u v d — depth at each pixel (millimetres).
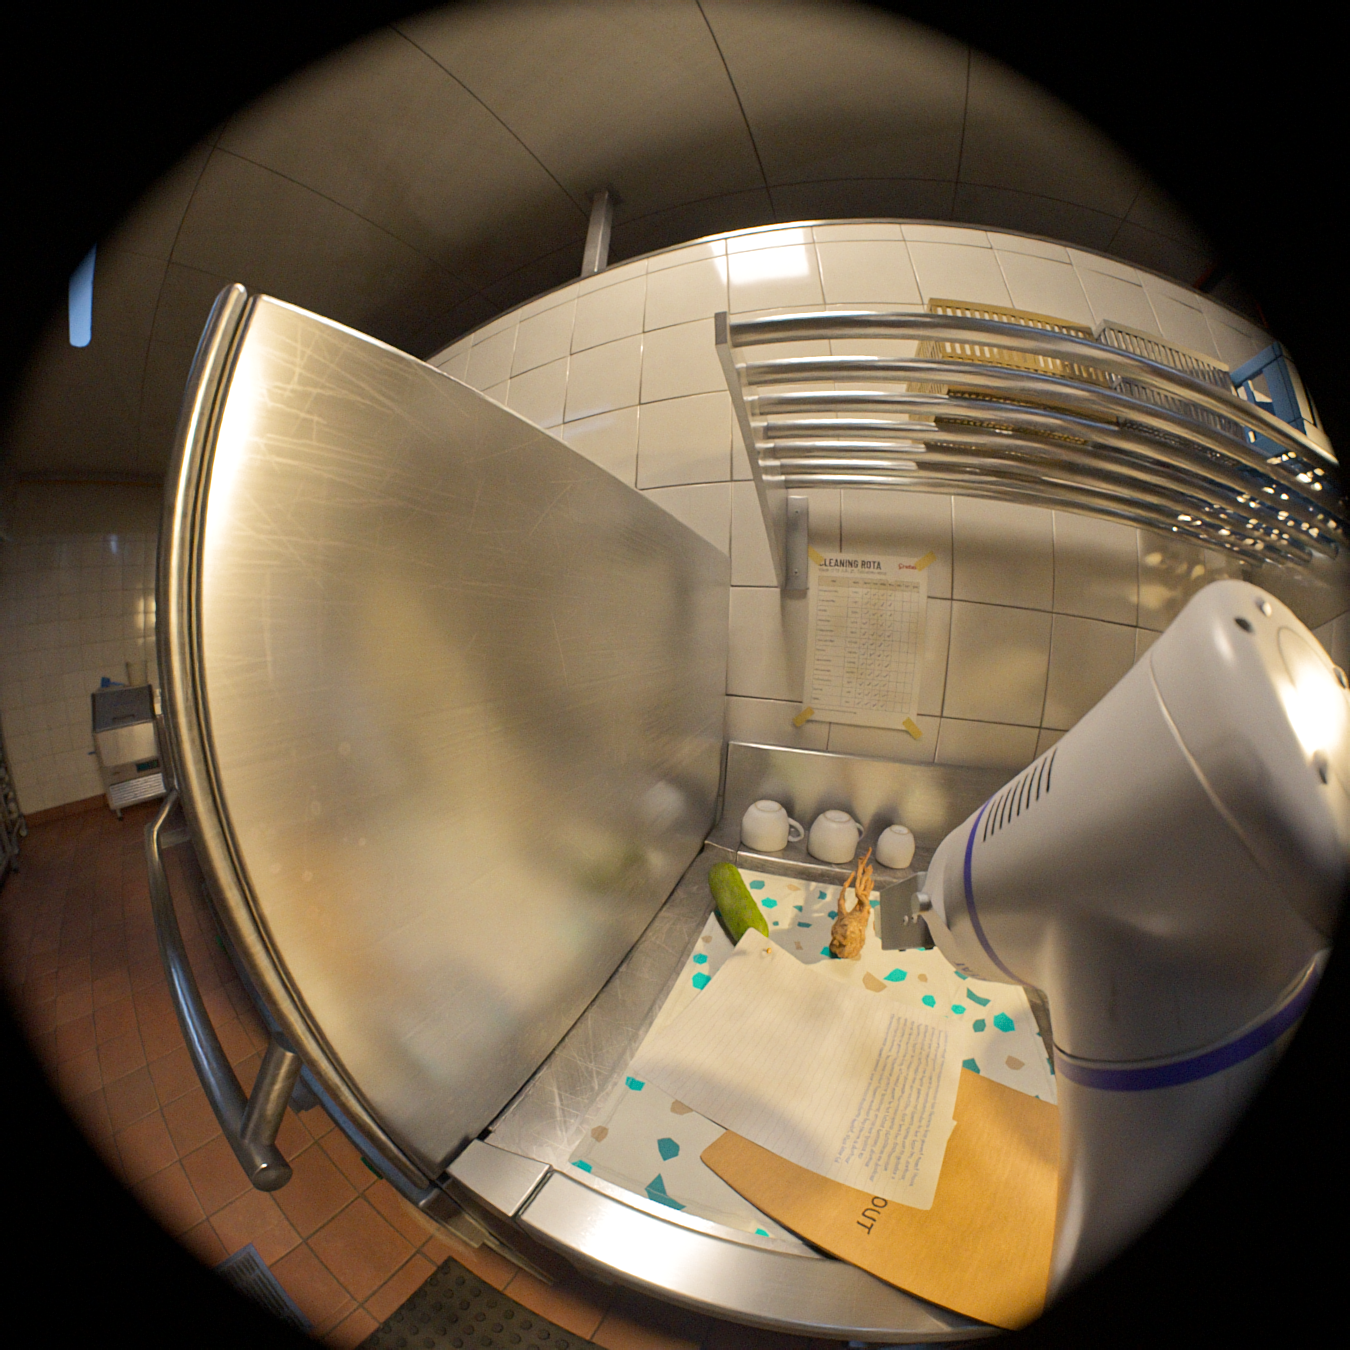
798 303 569
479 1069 199
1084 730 86
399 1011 151
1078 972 64
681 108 378
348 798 137
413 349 1396
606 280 713
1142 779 53
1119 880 56
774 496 509
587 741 310
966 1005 294
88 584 1160
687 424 711
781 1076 258
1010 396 262
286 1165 73
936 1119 181
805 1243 112
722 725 716
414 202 581
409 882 165
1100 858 64
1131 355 118
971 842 140
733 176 611
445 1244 328
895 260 461
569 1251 108
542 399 835
